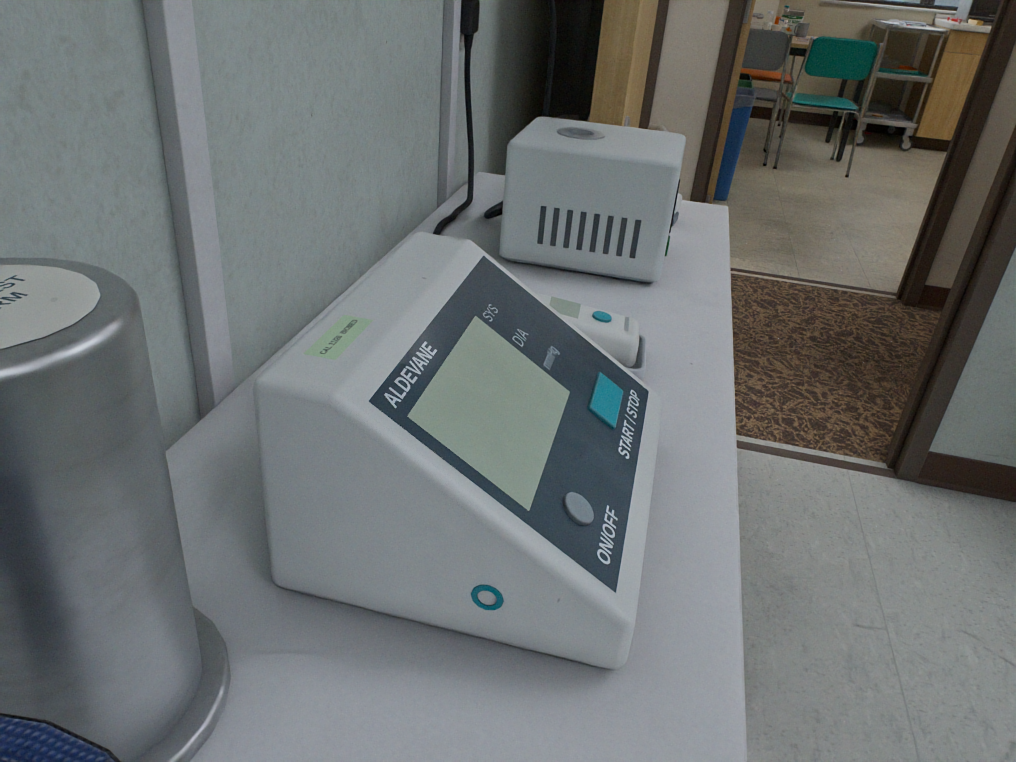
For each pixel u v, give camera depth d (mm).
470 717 301
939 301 3214
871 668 1552
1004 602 1744
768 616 1654
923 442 2068
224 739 285
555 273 710
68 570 220
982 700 1503
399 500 302
